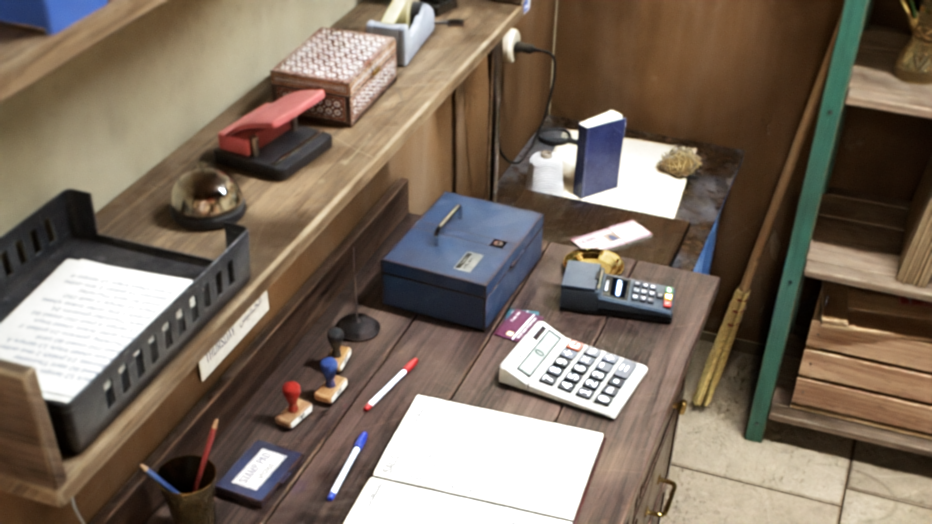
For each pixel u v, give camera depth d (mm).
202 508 1519
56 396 1065
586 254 2121
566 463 1677
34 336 1131
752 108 2903
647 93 2970
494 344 1916
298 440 1720
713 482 2882
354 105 1498
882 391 2827
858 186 2935
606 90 3002
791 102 2861
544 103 3028
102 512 1494
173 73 1417
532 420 1749
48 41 837
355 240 2019
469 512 1595
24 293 1194
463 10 1827
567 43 2959
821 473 2919
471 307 1918
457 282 1898
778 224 3072
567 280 1971
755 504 2827
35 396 921
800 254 2632
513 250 1963
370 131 1502
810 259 2685
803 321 3227
